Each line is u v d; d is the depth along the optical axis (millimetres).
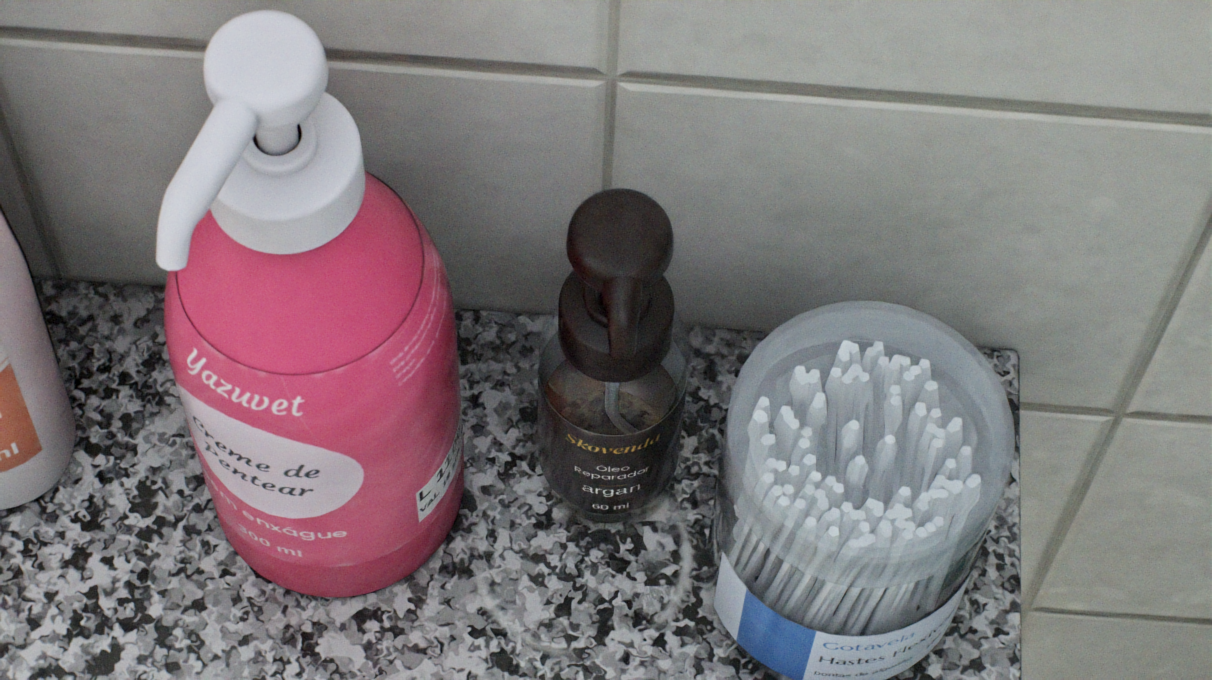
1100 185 578
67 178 610
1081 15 519
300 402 521
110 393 640
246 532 591
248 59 455
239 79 454
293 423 526
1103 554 772
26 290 559
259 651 608
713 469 634
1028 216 593
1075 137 561
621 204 527
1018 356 653
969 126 560
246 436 535
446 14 535
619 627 613
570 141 578
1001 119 556
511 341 650
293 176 481
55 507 625
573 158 585
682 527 627
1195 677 863
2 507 621
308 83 455
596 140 577
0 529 622
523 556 622
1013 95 547
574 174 591
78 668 605
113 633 609
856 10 523
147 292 654
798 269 624
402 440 548
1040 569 786
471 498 629
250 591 615
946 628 605
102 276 655
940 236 605
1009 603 619
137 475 629
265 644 609
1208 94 541
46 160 603
